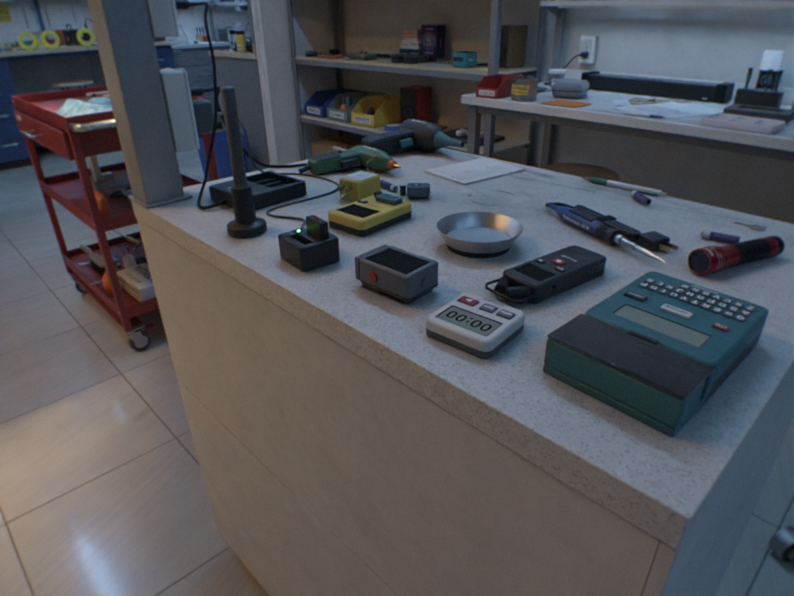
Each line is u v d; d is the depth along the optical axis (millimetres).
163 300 917
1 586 1186
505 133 2982
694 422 383
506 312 485
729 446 361
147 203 816
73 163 4610
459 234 681
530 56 2718
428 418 470
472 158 1057
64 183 2238
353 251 661
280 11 3308
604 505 355
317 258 612
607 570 375
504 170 963
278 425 729
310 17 3461
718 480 344
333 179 939
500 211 783
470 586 514
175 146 816
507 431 399
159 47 4943
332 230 724
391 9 3262
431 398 453
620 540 357
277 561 958
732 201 2275
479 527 470
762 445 522
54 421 1681
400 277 525
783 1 1769
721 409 395
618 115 1800
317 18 3498
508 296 529
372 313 527
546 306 535
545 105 1989
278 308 608
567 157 2763
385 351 479
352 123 3293
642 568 351
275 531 904
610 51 2428
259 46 3348
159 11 734
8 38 4676
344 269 616
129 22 717
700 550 432
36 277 2609
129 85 743
